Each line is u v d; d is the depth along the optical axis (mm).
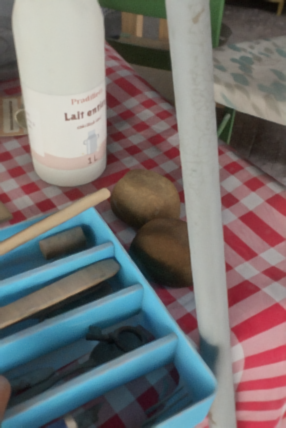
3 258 477
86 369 401
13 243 435
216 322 374
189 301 458
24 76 499
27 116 536
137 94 722
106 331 430
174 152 630
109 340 402
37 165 574
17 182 579
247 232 532
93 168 571
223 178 589
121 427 361
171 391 391
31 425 355
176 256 449
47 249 473
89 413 367
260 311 446
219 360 391
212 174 320
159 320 411
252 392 473
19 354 392
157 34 2785
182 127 309
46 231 456
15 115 644
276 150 1992
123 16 1725
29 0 449
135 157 624
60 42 458
